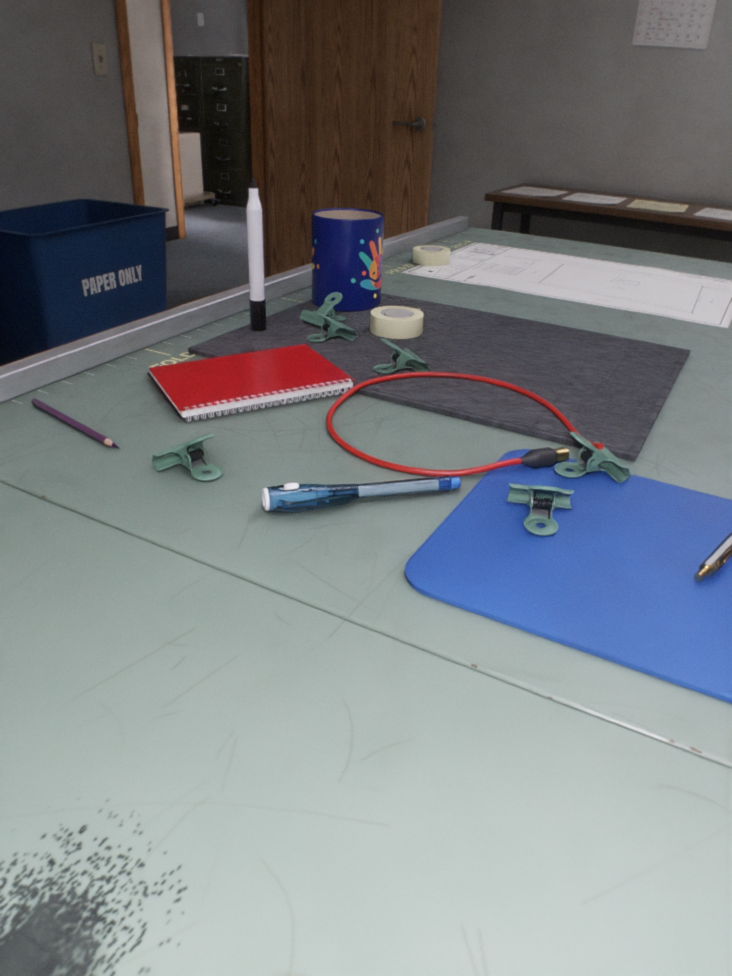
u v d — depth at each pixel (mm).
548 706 319
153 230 2605
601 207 2816
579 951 226
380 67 3344
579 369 686
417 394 617
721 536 440
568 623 364
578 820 269
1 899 233
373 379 631
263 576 395
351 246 788
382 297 885
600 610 374
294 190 3837
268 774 283
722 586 395
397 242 1113
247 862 250
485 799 276
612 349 743
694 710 319
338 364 674
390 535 434
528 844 260
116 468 495
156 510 450
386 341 644
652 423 582
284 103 3653
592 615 370
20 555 403
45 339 2388
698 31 2828
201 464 498
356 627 361
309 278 929
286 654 342
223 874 246
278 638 352
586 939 230
